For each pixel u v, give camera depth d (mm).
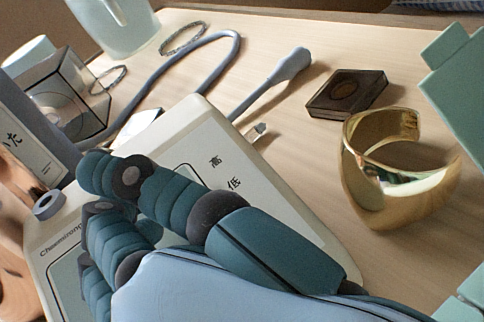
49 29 913
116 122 472
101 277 145
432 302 186
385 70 318
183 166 233
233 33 492
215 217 120
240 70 434
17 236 276
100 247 132
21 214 278
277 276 102
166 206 128
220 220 118
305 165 287
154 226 192
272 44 440
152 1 994
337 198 254
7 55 891
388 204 206
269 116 350
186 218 125
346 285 105
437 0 985
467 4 946
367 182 206
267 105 363
